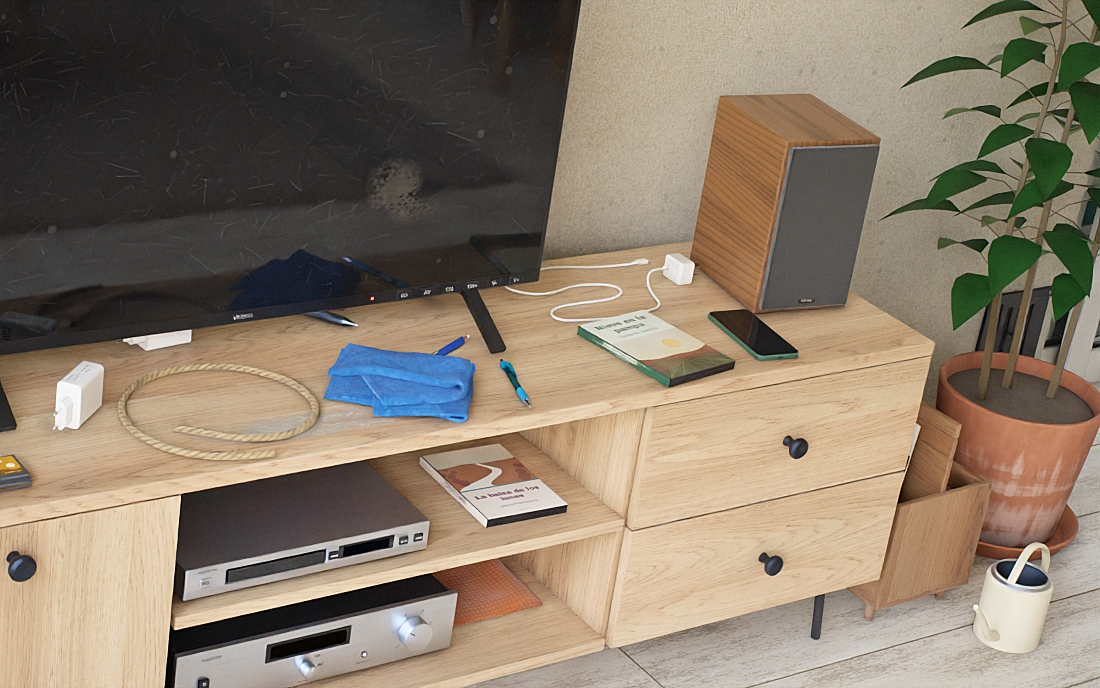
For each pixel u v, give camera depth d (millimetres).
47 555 2568
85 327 2785
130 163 2722
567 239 3575
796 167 3233
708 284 3421
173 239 2804
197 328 2885
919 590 3672
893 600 3639
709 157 3413
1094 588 3887
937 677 3541
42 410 2737
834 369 3233
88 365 2733
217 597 2784
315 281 2961
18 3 2549
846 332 3326
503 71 2992
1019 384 4009
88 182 2700
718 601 3305
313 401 2843
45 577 2579
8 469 2569
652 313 3286
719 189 3394
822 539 3385
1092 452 4396
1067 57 3583
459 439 2863
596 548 3190
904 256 4072
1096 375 4684
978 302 3689
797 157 3226
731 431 3160
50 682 2649
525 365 3057
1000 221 4187
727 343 3225
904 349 3305
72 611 2623
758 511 3270
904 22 3811
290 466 2720
